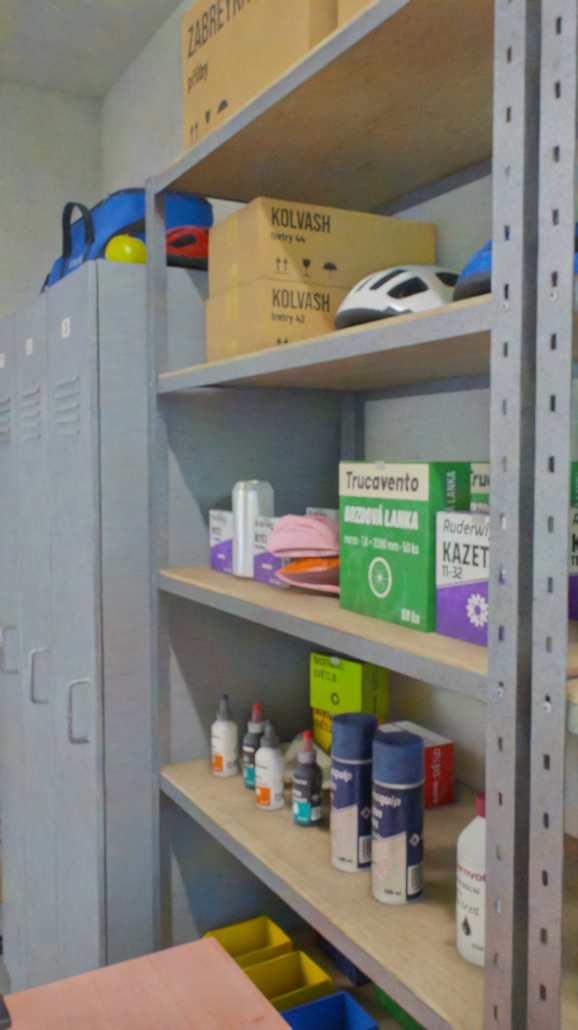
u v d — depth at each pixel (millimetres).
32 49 2751
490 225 1404
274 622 1158
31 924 2051
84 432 1552
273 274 1301
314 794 1308
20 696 2083
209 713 1654
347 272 1359
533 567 765
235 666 1676
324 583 1262
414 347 1089
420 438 1579
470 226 1446
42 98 3039
